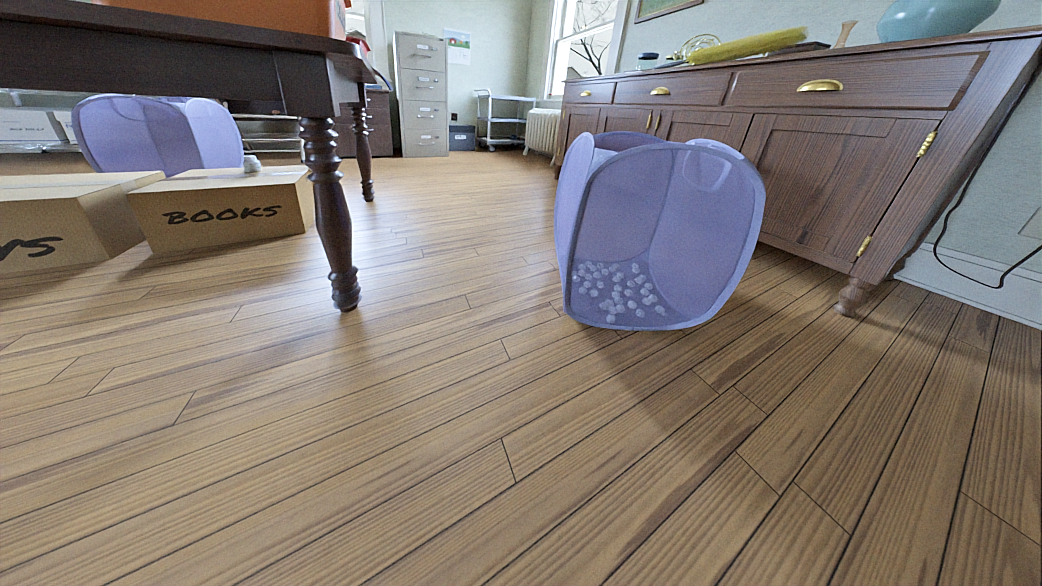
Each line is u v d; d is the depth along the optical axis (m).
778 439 0.427
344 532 0.310
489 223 1.151
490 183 1.749
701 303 0.573
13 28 0.322
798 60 0.750
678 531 0.326
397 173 1.855
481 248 0.946
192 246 0.842
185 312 0.601
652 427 0.433
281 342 0.543
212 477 0.348
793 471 0.389
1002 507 0.364
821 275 0.904
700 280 0.543
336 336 0.564
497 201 1.424
